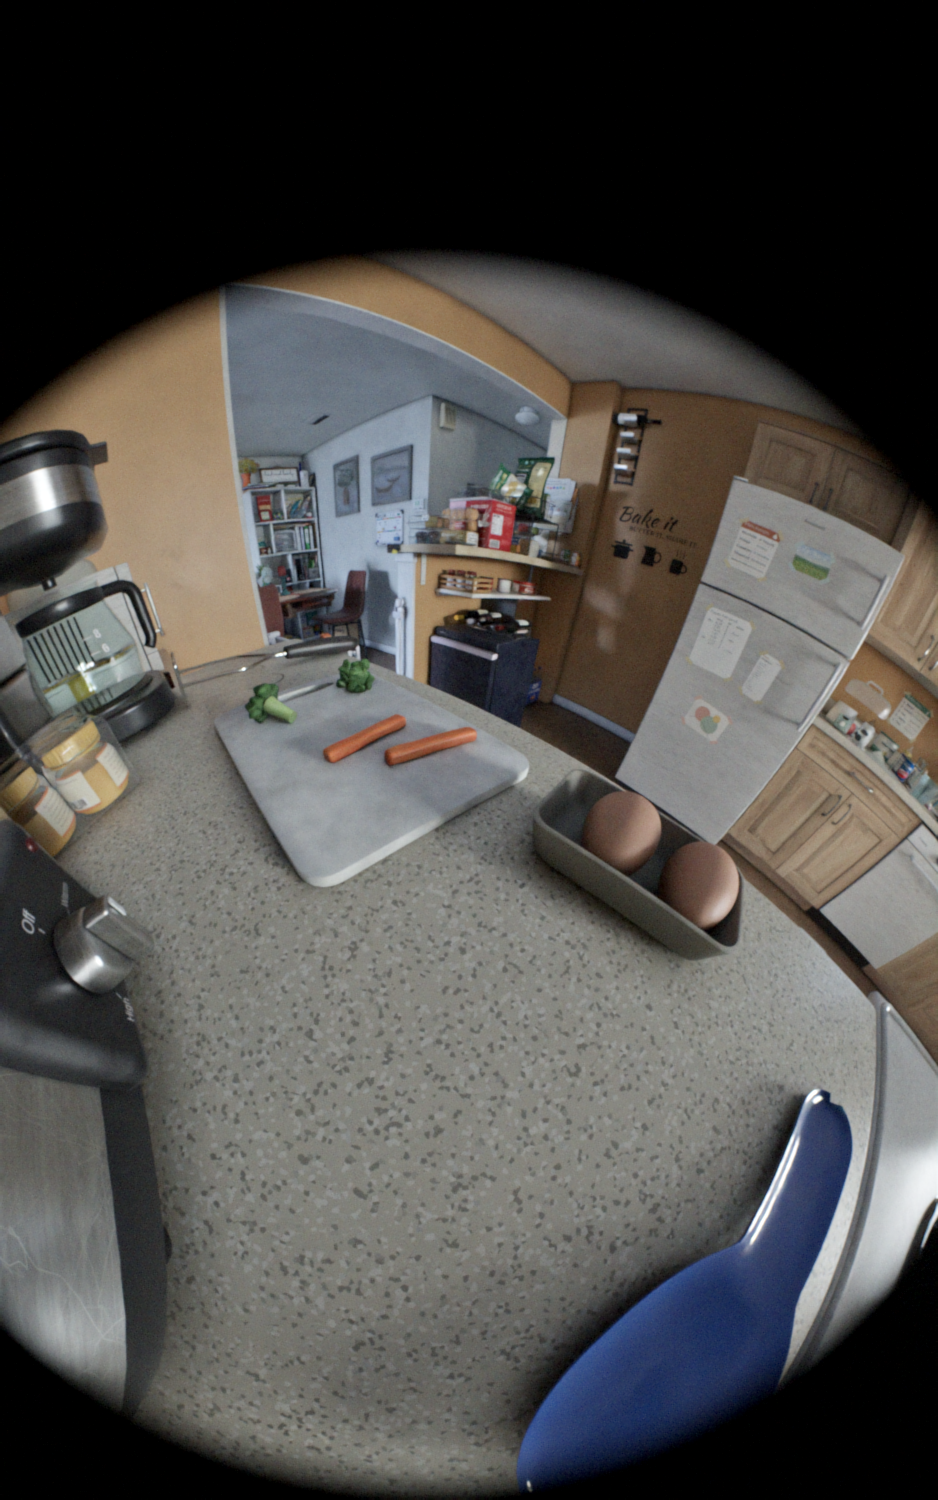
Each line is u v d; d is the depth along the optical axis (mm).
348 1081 105
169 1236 58
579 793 191
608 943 144
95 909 71
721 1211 66
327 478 2052
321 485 2159
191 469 457
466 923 149
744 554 636
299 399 914
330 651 385
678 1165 82
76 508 88
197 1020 112
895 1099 67
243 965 129
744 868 1436
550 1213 77
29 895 59
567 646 2108
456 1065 111
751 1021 116
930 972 579
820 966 131
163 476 422
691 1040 113
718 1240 58
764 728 977
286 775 199
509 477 1021
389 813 179
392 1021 120
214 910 145
